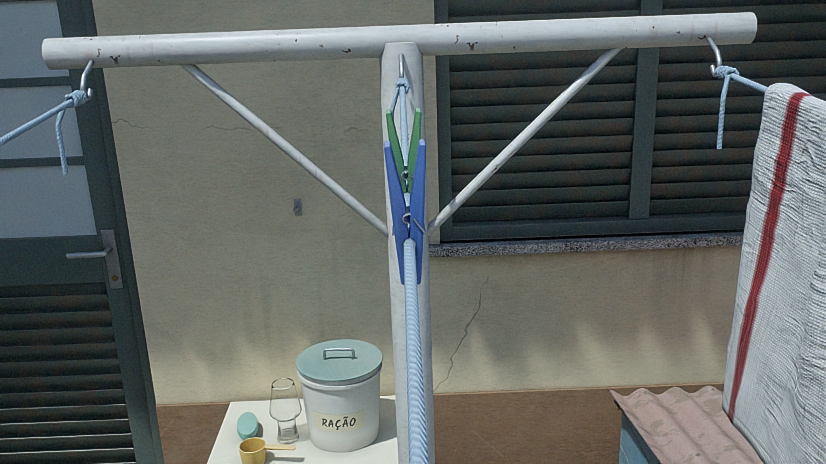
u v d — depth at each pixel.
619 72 2.224
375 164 2.242
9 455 2.586
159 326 2.393
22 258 2.365
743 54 2.220
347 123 2.203
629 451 2.299
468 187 0.898
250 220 2.289
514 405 2.489
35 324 2.452
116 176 2.271
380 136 2.217
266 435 2.269
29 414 2.547
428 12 2.111
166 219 2.284
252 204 2.274
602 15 2.169
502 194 2.331
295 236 2.308
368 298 2.375
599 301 2.392
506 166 2.312
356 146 2.225
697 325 2.424
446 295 2.377
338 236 2.310
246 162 2.234
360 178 2.255
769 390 0.702
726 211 2.389
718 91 2.253
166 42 0.830
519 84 2.241
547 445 2.539
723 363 2.468
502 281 2.365
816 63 2.224
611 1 2.164
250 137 2.211
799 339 0.653
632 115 2.271
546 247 2.295
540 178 2.320
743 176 2.339
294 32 0.834
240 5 2.096
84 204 2.329
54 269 2.378
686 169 2.314
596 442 2.539
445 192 2.304
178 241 2.306
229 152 2.224
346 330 2.408
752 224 0.708
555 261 2.348
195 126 2.198
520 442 2.534
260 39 0.831
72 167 2.293
